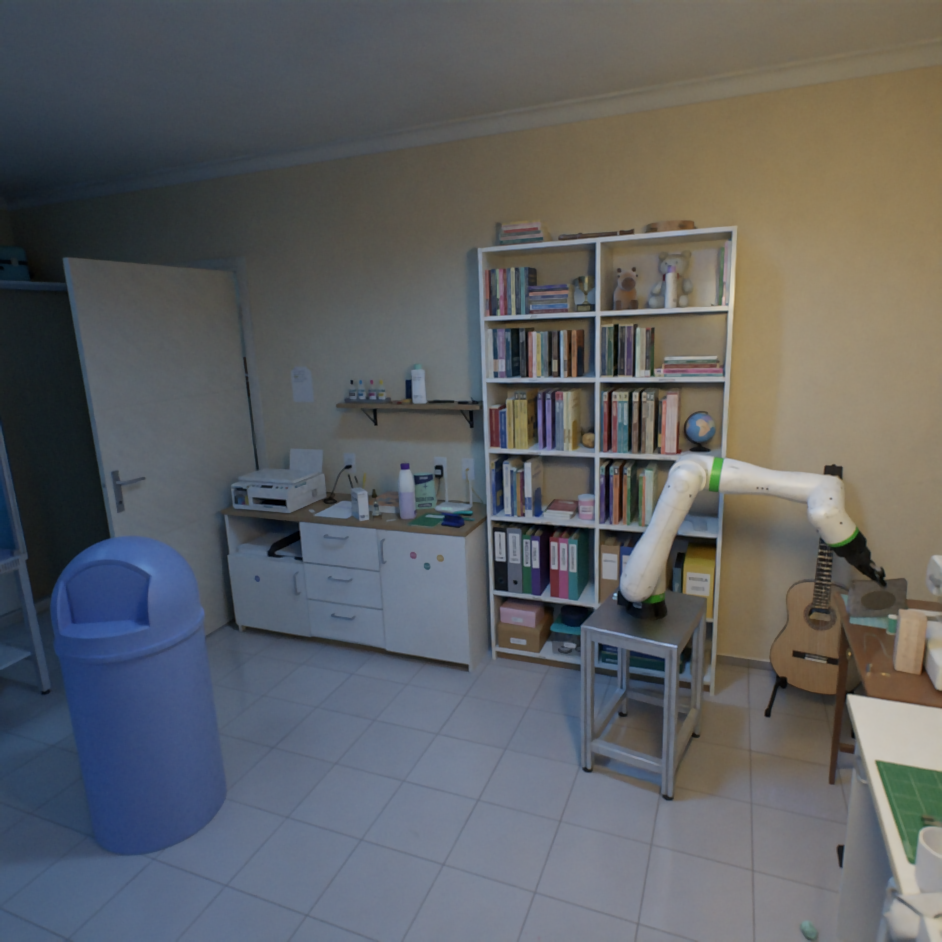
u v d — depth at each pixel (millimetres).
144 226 4066
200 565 3733
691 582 2933
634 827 2257
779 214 2767
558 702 3012
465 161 3220
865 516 2901
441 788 2484
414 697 3100
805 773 2486
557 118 3006
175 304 3479
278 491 3521
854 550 2017
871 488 2867
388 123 3146
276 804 2435
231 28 2100
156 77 2473
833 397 2844
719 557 2859
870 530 2906
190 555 3658
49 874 2158
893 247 2643
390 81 2609
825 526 2007
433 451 3650
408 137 3280
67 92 2587
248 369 4007
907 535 2855
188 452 3610
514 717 2912
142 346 3294
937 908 1044
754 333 2905
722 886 2010
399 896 2021
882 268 2673
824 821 2249
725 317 2918
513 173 3146
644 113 2875
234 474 3961
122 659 2065
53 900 2057
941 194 2547
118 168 3780
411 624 3350
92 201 4180
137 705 2117
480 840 2227
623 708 2869
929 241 2594
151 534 3399
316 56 2342
